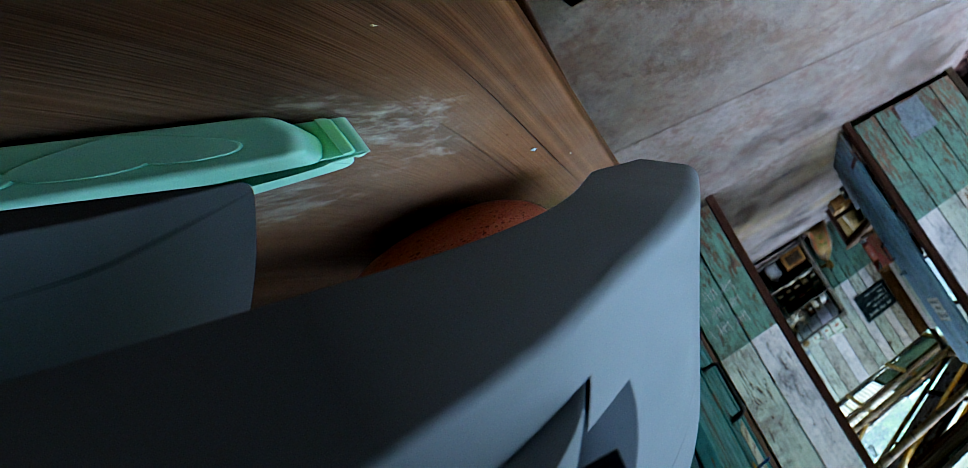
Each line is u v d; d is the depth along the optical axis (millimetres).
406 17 150
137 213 109
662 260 93
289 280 234
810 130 3398
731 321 2985
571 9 1281
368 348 65
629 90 1747
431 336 66
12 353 106
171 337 71
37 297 105
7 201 148
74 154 152
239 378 65
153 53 143
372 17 147
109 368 69
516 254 81
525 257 80
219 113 159
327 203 202
